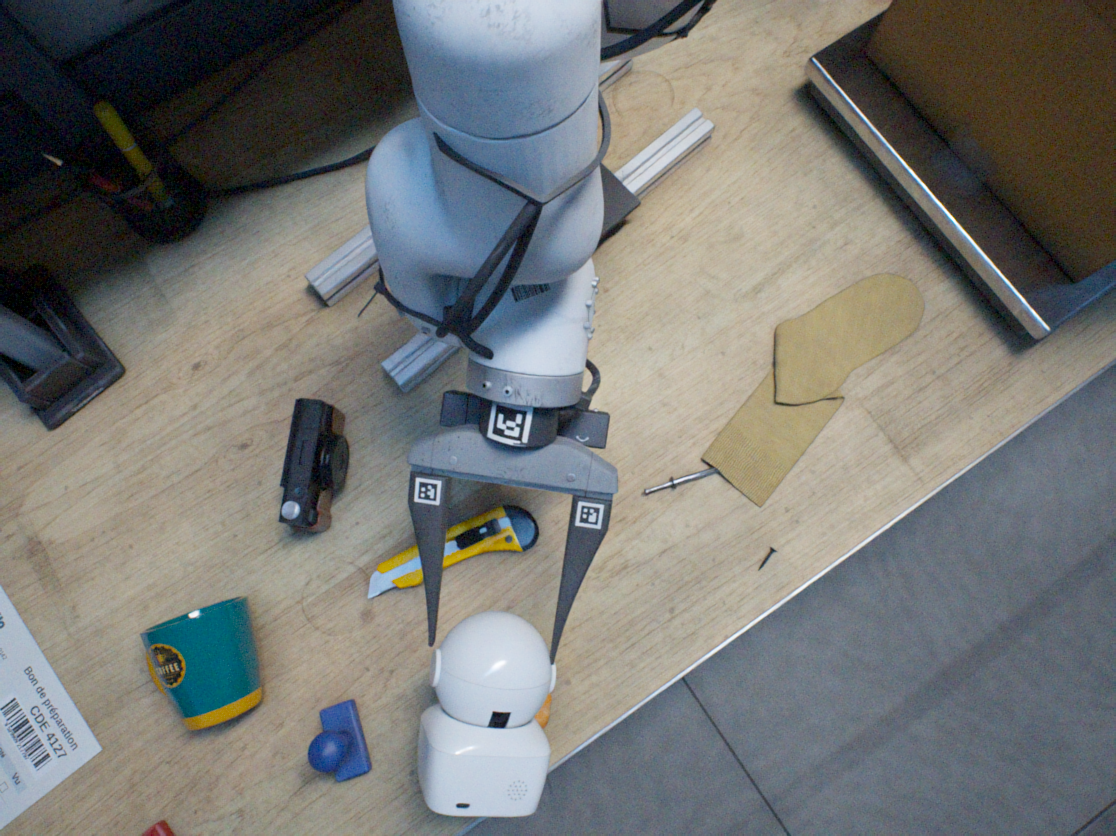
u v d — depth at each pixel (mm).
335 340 766
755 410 741
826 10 843
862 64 756
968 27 640
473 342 471
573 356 485
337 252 753
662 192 796
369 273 774
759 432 736
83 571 718
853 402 744
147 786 675
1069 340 754
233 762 679
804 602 1573
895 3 689
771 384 746
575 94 303
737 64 829
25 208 803
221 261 786
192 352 765
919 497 722
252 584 713
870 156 778
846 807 1486
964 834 1472
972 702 1525
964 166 730
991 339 756
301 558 718
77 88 738
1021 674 1536
